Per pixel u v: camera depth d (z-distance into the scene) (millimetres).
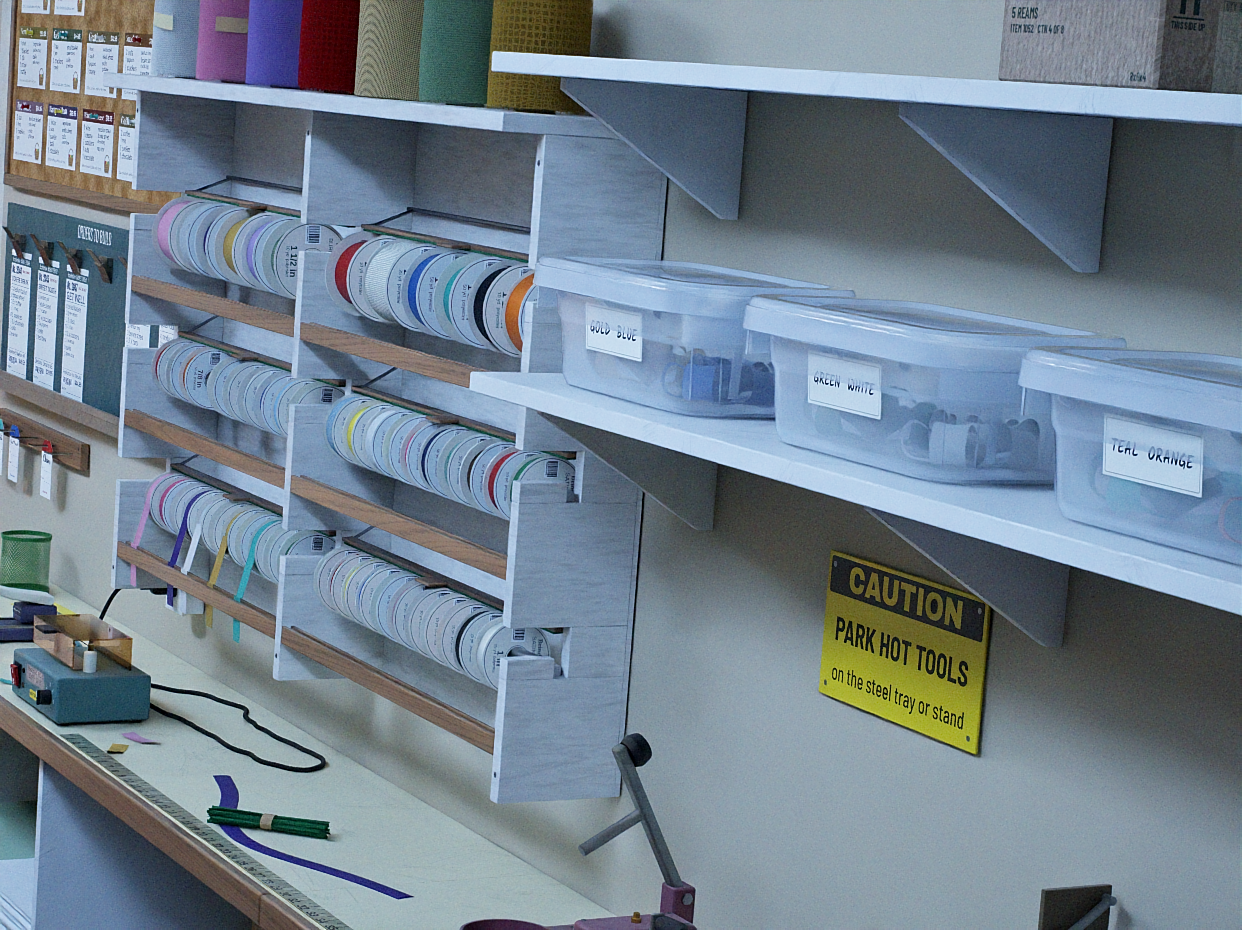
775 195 2907
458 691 3513
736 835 2969
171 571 3970
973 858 2612
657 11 3116
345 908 3134
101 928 3989
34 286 4950
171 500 4071
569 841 3284
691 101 2916
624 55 3179
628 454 2942
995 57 2587
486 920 3033
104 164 4631
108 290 4621
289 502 3609
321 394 3669
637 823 3148
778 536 2900
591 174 3045
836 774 2807
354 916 3107
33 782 4813
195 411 4191
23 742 3892
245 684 4140
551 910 3185
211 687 4178
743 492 2959
